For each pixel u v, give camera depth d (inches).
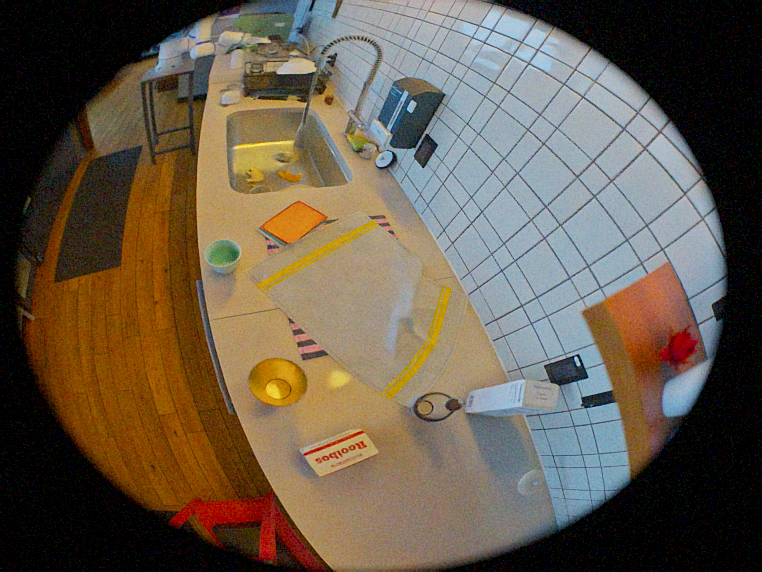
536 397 20.89
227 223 31.89
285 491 19.52
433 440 25.22
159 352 51.45
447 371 29.38
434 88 28.14
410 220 38.62
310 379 25.89
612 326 8.75
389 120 32.74
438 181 34.57
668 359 7.81
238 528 29.55
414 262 34.96
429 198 37.04
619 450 16.35
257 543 28.23
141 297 55.78
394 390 27.12
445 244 36.53
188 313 57.51
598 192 17.62
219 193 33.74
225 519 32.24
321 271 31.52
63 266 51.26
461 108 27.09
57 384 37.60
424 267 35.29
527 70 17.82
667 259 13.55
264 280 29.60
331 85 54.59
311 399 24.94
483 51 20.51
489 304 31.82
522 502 22.24
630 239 16.15
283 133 53.57
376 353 28.63
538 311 25.82
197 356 53.66
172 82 97.94
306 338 27.62
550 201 22.03
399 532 18.81
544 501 22.44
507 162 24.81
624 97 11.64
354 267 32.73
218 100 45.51
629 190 15.06
